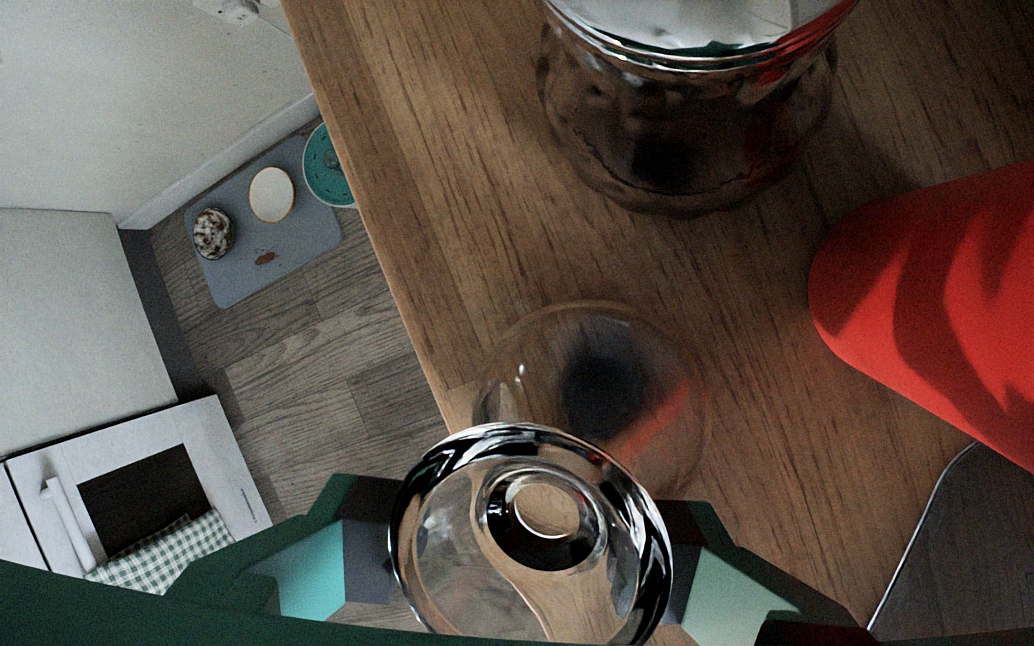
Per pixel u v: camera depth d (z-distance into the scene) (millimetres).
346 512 89
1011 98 138
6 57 609
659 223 170
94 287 1090
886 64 146
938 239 84
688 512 98
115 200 1149
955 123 144
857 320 118
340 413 1270
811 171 157
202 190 1282
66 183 981
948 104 143
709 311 170
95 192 1071
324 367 1265
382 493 96
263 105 1064
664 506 100
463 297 190
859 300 116
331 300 1235
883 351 107
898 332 96
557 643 56
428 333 195
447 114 183
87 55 693
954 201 86
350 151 193
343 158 194
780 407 168
